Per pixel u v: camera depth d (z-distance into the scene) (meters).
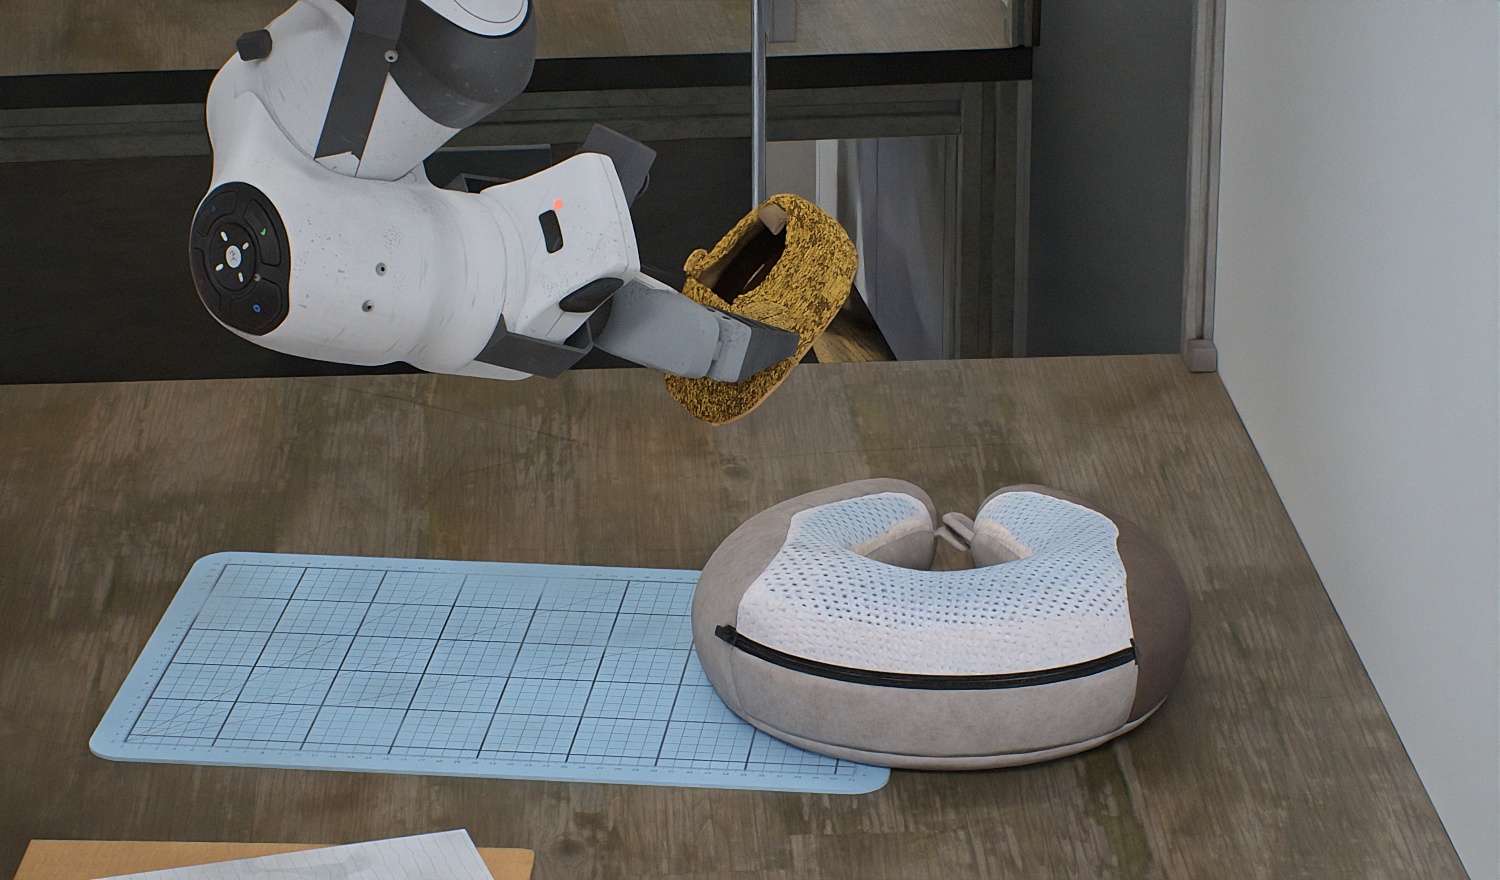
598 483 2.837
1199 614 2.637
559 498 2.812
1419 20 2.371
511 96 2.049
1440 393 2.345
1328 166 2.628
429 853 2.327
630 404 2.972
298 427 2.932
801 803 2.394
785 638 2.415
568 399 2.981
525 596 2.656
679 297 2.149
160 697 2.519
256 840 2.352
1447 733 2.351
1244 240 2.914
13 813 2.382
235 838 2.354
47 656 2.579
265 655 2.574
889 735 2.402
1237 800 2.397
